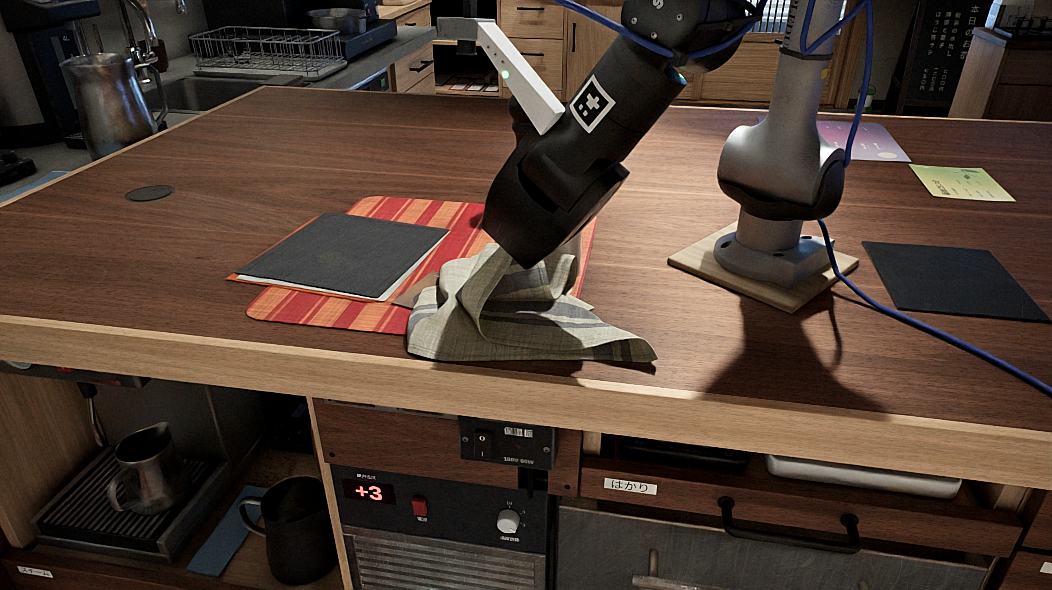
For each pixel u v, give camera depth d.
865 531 0.639
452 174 1.006
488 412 0.601
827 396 0.559
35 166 1.292
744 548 0.678
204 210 0.889
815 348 0.619
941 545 0.631
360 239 0.803
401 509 0.752
